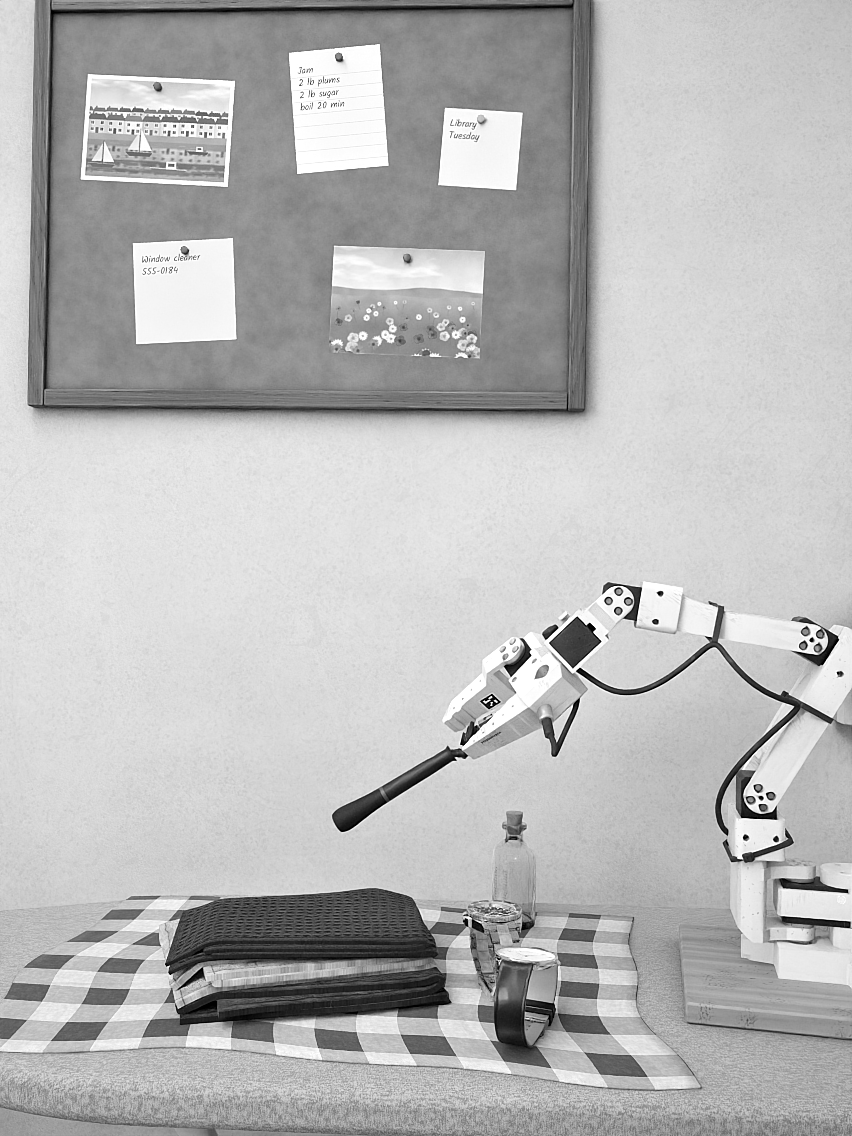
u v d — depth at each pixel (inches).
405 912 30.33
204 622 40.53
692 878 39.53
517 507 40.01
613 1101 23.00
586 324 39.96
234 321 40.18
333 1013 27.05
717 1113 22.82
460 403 39.55
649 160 39.92
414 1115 23.07
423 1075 23.85
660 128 39.91
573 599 39.87
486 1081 23.61
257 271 40.21
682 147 39.87
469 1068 24.15
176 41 40.47
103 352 40.46
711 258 39.77
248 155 40.28
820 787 39.35
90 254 40.53
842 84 39.61
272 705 40.37
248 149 40.28
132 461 40.74
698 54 39.88
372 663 40.20
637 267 39.90
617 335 39.90
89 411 40.84
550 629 30.47
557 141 39.72
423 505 40.18
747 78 39.78
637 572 39.76
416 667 40.12
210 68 40.39
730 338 39.70
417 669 40.12
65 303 40.56
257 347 40.18
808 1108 22.82
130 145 40.47
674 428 39.76
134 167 40.46
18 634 40.88
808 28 39.69
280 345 40.14
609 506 39.84
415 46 40.02
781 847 28.33
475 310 39.73
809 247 39.60
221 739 40.45
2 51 41.17
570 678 29.31
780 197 39.67
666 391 39.79
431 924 34.07
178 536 40.62
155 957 30.83
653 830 39.62
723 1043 25.74
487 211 39.82
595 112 40.04
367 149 40.02
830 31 39.65
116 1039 25.33
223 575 40.52
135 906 35.45
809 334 39.56
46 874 40.71
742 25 39.81
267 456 40.49
